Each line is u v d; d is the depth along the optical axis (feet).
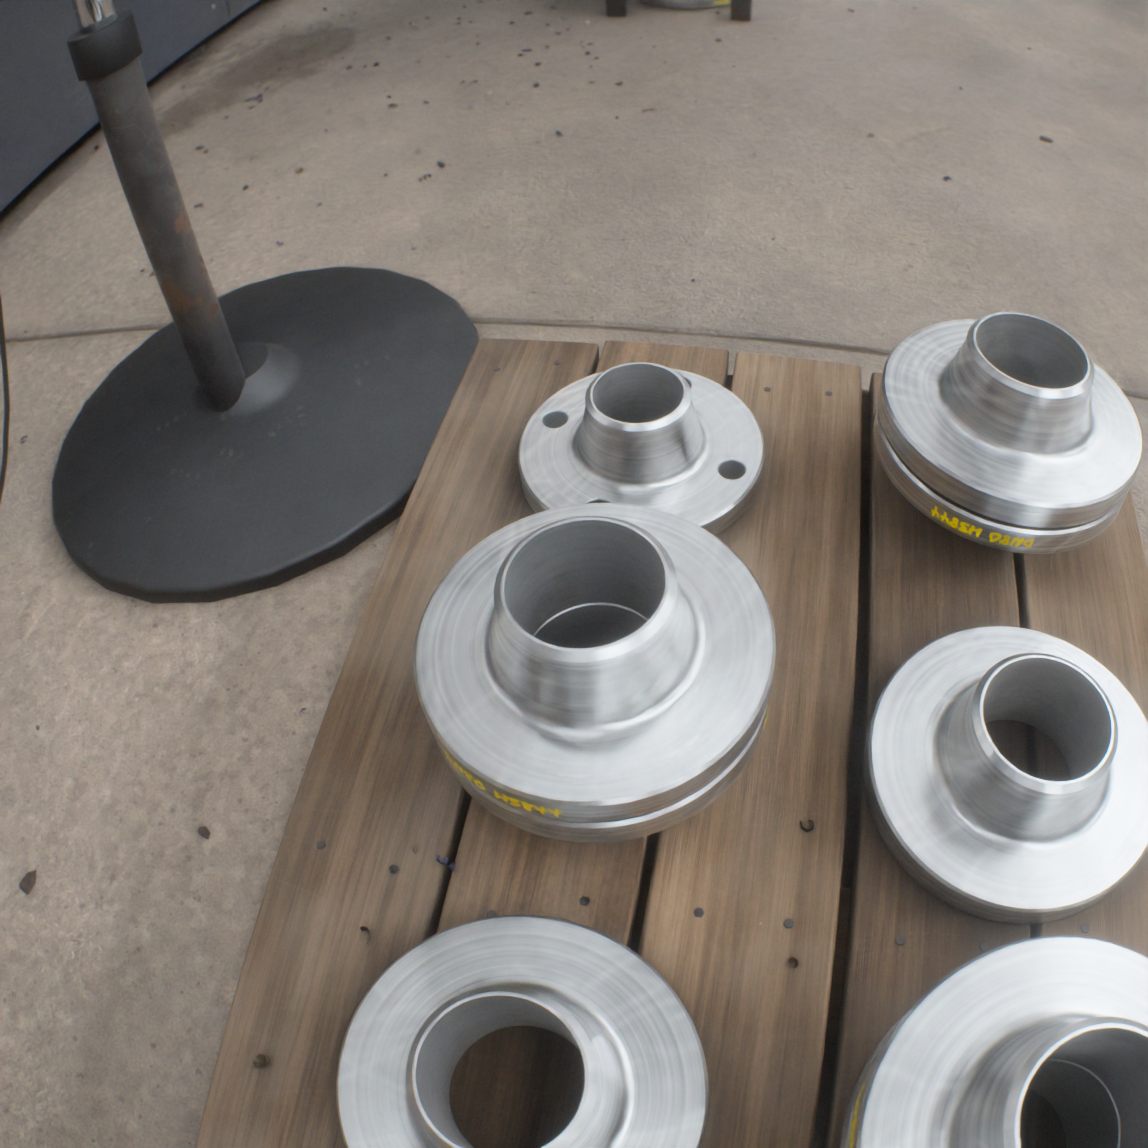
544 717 1.534
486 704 1.563
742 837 1.742
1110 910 1.607
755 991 1.573
